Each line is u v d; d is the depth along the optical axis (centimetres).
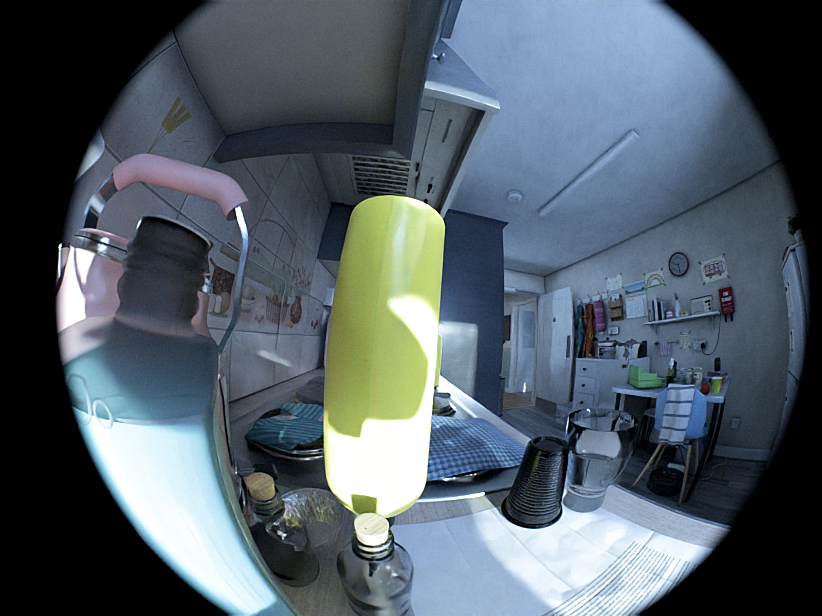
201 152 14.3
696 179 69.8
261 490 5.4
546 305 335.5
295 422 25.6
